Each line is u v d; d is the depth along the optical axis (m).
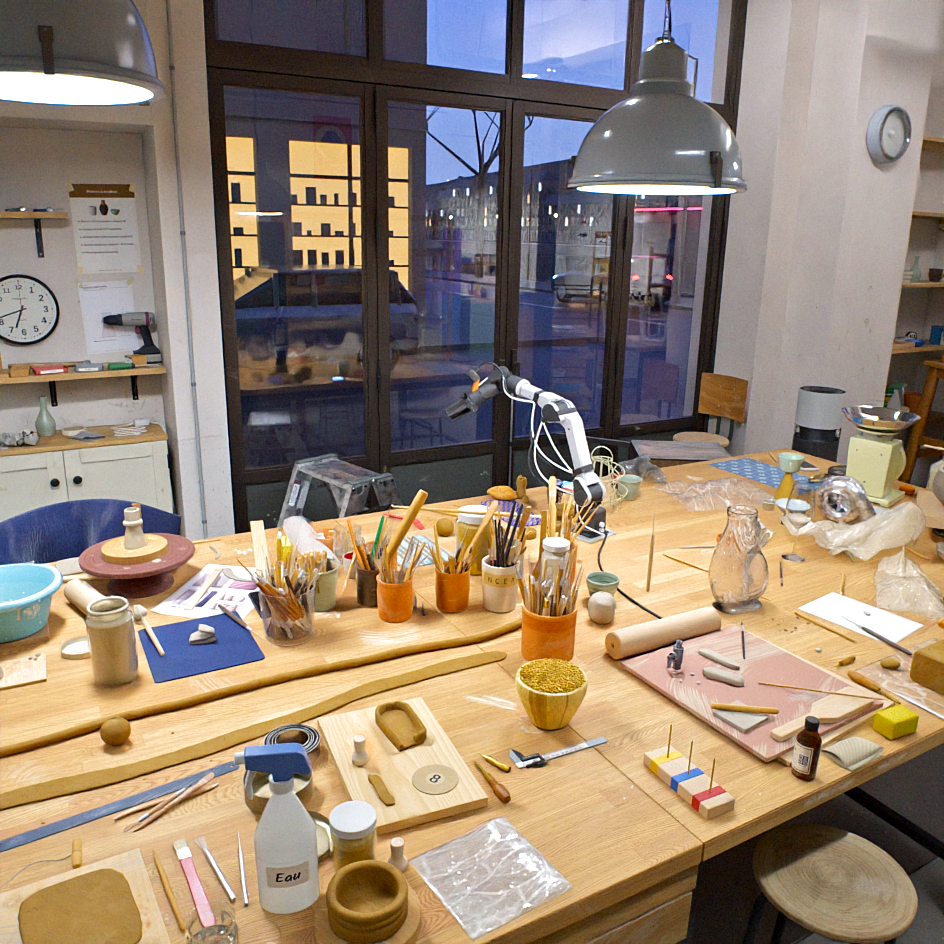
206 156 3.121
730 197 4.695
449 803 1.321
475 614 2.029
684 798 1.363
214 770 1.414
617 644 1.803
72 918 1.073
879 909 1.445
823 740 1.516
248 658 1.789
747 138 4.531
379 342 3.866
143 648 1.820
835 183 4.323
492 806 1.343
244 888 1.151
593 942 1.210
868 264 4.509
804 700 1.631
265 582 1.790
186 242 3.167
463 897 1.151
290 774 1.073
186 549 2.148
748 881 2.227
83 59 1.480
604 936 1.220
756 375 4.735
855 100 4.153
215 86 3.228
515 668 1.778
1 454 3.033
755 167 4.510
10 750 1.432
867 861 1.562
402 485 4.151
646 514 2.786
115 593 2.075
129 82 1.555
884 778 2.667
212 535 3.527
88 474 3.220
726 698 1.636
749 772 1.438
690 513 2.804
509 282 4.120
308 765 1.078
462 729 1.553
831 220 4.376
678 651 1.728
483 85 3.777
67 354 3.339
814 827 1.656
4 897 1.109
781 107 4.306
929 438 5.024
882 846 2.358
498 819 1.301
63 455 3.149
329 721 1.539
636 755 1.483
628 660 1.780
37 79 1.506
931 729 1.569
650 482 3.151
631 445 4.131
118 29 1.529
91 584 2.148
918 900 2.157
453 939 1.081
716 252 4.757
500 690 1.690
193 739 1.502
